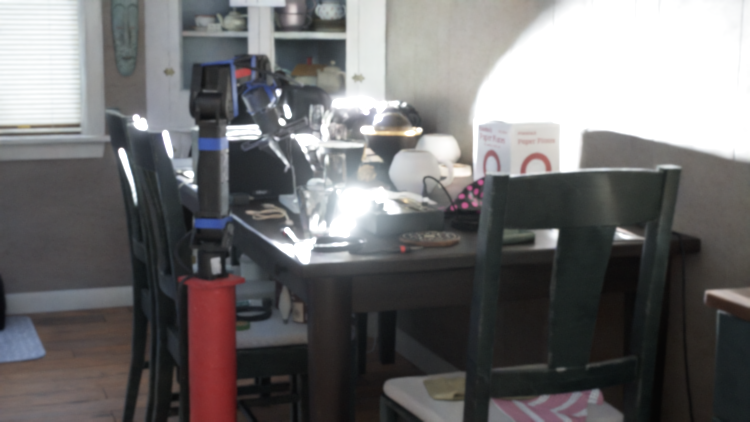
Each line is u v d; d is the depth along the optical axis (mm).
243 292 3305
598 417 2275
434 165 3128
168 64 4901
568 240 2045
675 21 2629
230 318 2490
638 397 2214
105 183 4981
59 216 4938
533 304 3353
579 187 2011
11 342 4465
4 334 4582
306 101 4363
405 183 3118
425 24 4025
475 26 3640
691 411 2502
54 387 3942
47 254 4945
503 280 2454
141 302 3546
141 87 4970
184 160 3888
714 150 2515
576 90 3064
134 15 4879
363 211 2586
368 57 4444
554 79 3174
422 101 4083
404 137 3316
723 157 2486
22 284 4929
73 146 4897
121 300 5068
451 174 3163
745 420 1836
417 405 2353
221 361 2488
